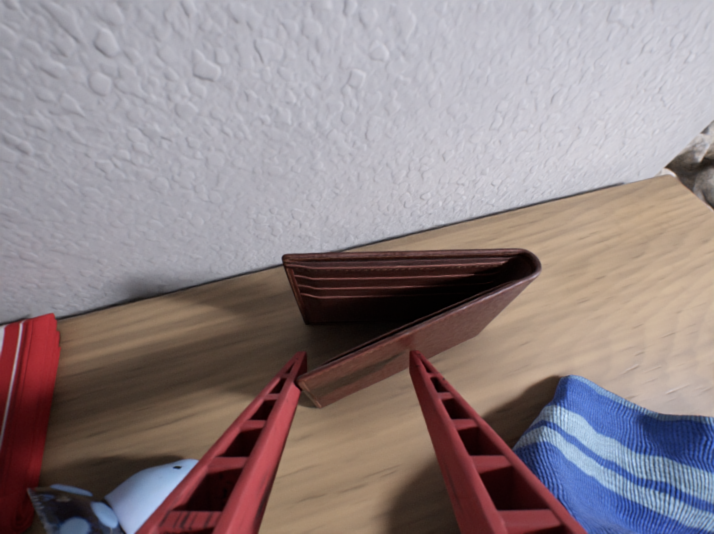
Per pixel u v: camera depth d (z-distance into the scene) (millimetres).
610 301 210
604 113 210
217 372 185
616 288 215
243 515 61
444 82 158
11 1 91
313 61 132
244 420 88
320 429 169
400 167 199
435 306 176
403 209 237
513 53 154
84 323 200
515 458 71
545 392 179
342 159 180
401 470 160
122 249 189
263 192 184
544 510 58
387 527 147
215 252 216
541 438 148
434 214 254
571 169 256
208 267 228
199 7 106
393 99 158
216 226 196
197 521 56
